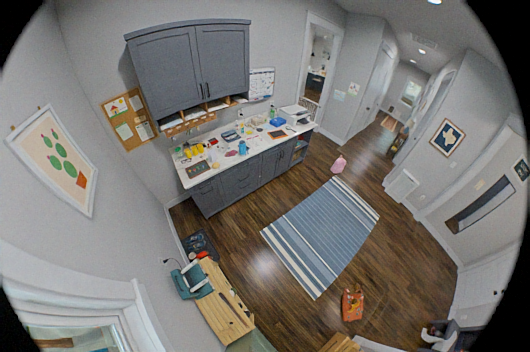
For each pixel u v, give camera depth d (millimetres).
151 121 1210
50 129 264
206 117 1319
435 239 1507
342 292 1341
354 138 3579
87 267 292
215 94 1188
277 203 2248
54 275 128
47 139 245
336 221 2014
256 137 1835
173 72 845
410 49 1701
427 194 1611
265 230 1958
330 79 2526
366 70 1885
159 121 1214
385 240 1722
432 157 1373
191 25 653
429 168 1474
